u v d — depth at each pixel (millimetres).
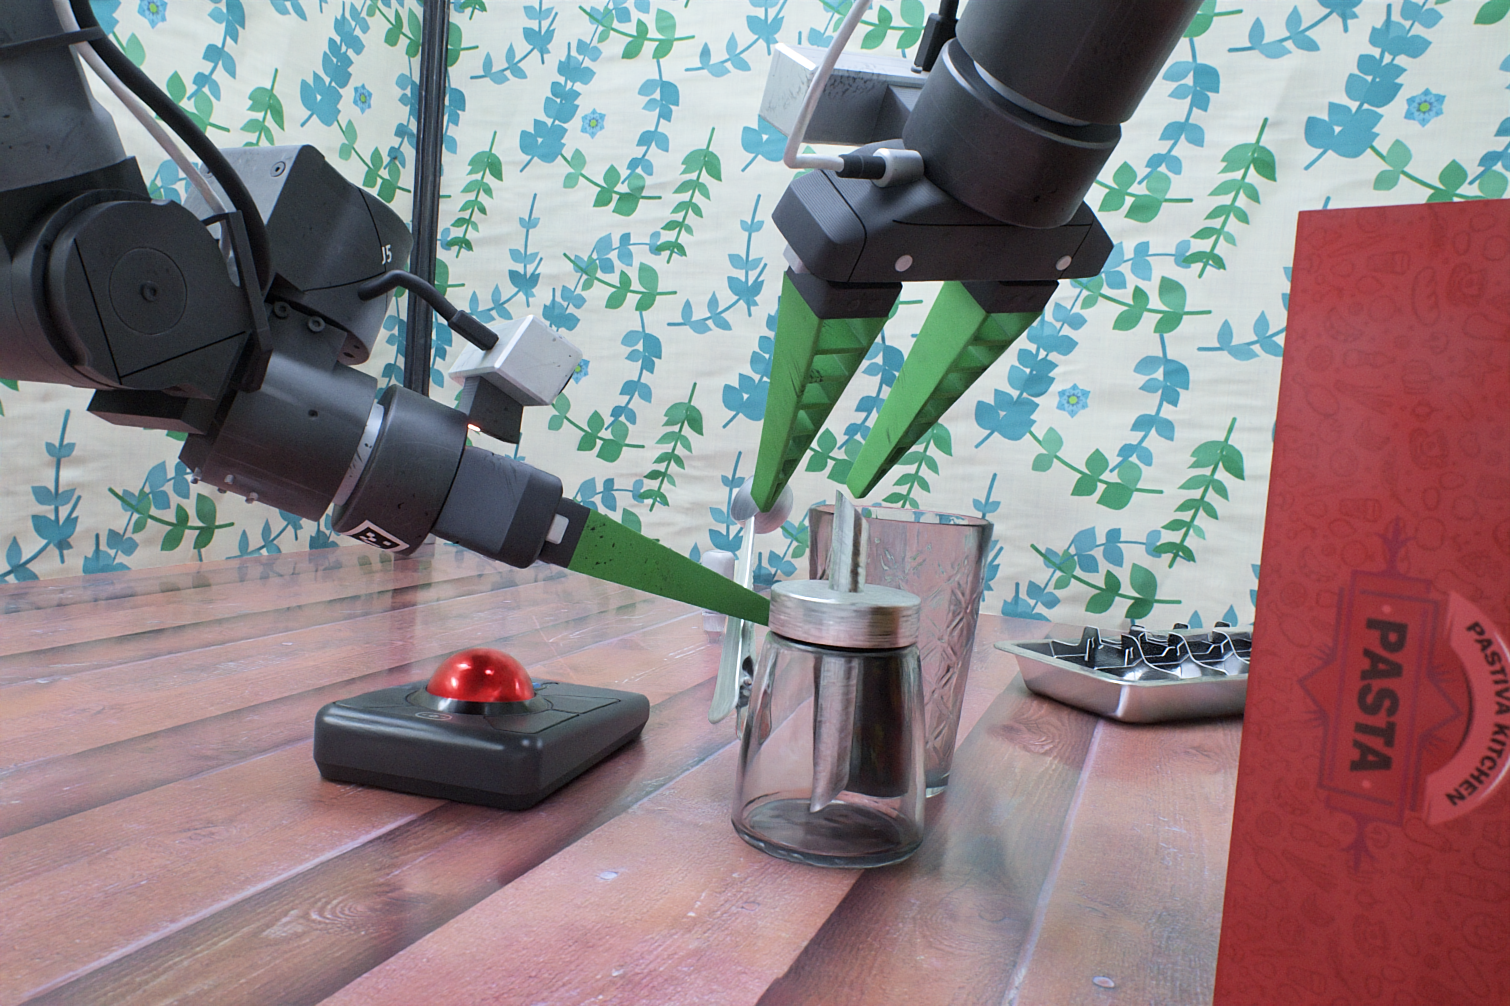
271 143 1018
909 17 1036
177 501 960
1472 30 886
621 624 849
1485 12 883
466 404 454
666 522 1140
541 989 311
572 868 394
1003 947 358
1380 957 251
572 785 480
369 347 437
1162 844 463
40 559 849
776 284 1090
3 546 822
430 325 1222
